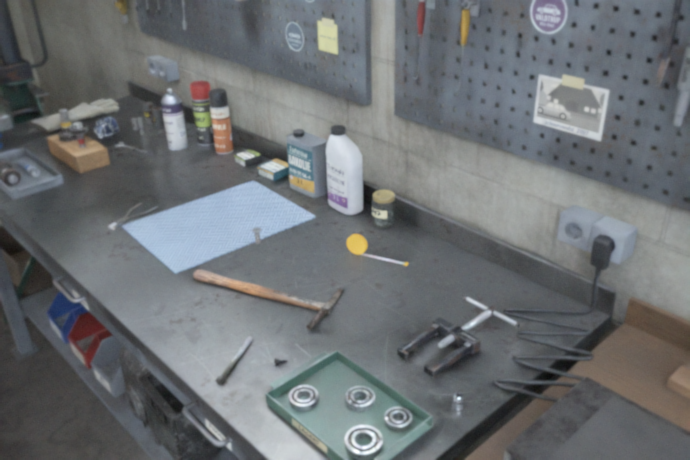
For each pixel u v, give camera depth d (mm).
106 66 2941
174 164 2134
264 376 1264
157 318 1431
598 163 1315
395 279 1534
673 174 1212
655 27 1144
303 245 1677
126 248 1688
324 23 1761
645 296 1365
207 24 2181
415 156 1714
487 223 1613
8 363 2708
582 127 1313
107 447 2310
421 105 1609
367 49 1687
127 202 1911
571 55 1276
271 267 1593
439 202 1709
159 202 1905
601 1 1197
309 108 1971
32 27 3456
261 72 2087
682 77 1096
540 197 1471
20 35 3535
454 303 1448
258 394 1223
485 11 1383
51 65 3447
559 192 1430
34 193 1978
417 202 1770
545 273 1479
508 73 1395
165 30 2399
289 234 1727
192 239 1710
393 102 1704
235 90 2235
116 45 2791
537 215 1495
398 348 1290
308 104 1968
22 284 2910
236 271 1582
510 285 1501
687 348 1287
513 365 1272
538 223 1500
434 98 1570
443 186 1678
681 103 1113
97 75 3050
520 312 1414
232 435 1171
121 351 2006
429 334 1330
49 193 1976
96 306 1523
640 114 1218
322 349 1328
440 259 1603
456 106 1530
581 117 1307
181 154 2203
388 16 1613
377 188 1807
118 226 1778
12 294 2624
